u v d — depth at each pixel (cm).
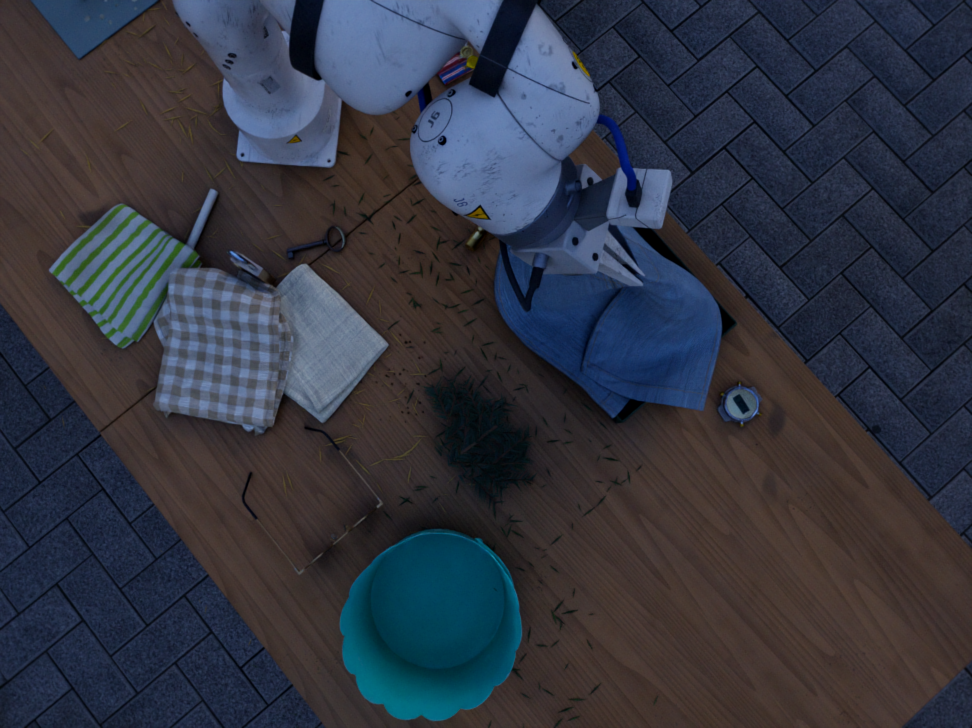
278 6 38.1
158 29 88.8
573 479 81.7
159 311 83.6
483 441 79.3
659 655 79.2
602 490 81.6
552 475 81.8
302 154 84.4
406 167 86.5
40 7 88.9
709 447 82.2
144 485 81.7
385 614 79.5
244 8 61.6
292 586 80.2
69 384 83.2
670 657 79.2
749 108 172.1
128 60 88.3
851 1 175.6
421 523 81.1
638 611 79.8
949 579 80.3
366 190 86.1
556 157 41.4
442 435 82.4
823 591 80.1
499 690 78.8
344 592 80.1
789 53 173.9
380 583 79.9
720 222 168.3
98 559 159.1
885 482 81.7
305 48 38.7
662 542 80.8
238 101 79.4
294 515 81.2
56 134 87.1
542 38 37.3
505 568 74.5
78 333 83.9
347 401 82.9
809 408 82.7
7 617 157.1
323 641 79.5
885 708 78.5
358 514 81.2
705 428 82.5
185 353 81.5
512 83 38.0
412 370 83.3
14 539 159.1
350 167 86.5
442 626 79.3
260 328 79.2
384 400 82.9
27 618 157.0
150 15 89.1
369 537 80.9
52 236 85.4
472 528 81.0
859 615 79.8
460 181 41.1
